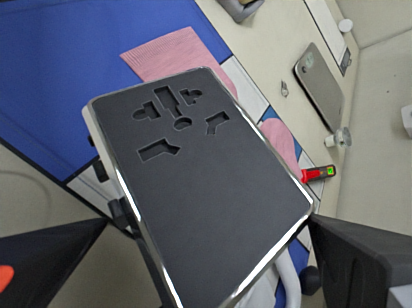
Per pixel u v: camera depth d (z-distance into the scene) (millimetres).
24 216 148
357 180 522
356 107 779
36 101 168
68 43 195
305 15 711
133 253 187
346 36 1084
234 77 350
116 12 236
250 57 406
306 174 385
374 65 999
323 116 548
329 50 794
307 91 523
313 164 457
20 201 149
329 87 633
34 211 152
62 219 161
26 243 51
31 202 153
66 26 197
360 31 1211
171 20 289
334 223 87
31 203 152
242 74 368
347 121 712
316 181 446
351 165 568
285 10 598
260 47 443
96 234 69
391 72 881
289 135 417
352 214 457
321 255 83
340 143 502
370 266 58
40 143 163
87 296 159
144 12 262
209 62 316
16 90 161
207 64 311
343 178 544
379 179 500
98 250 171
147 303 184
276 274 295
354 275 64
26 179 154
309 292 306
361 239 69
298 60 537
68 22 199
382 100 748
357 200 479
